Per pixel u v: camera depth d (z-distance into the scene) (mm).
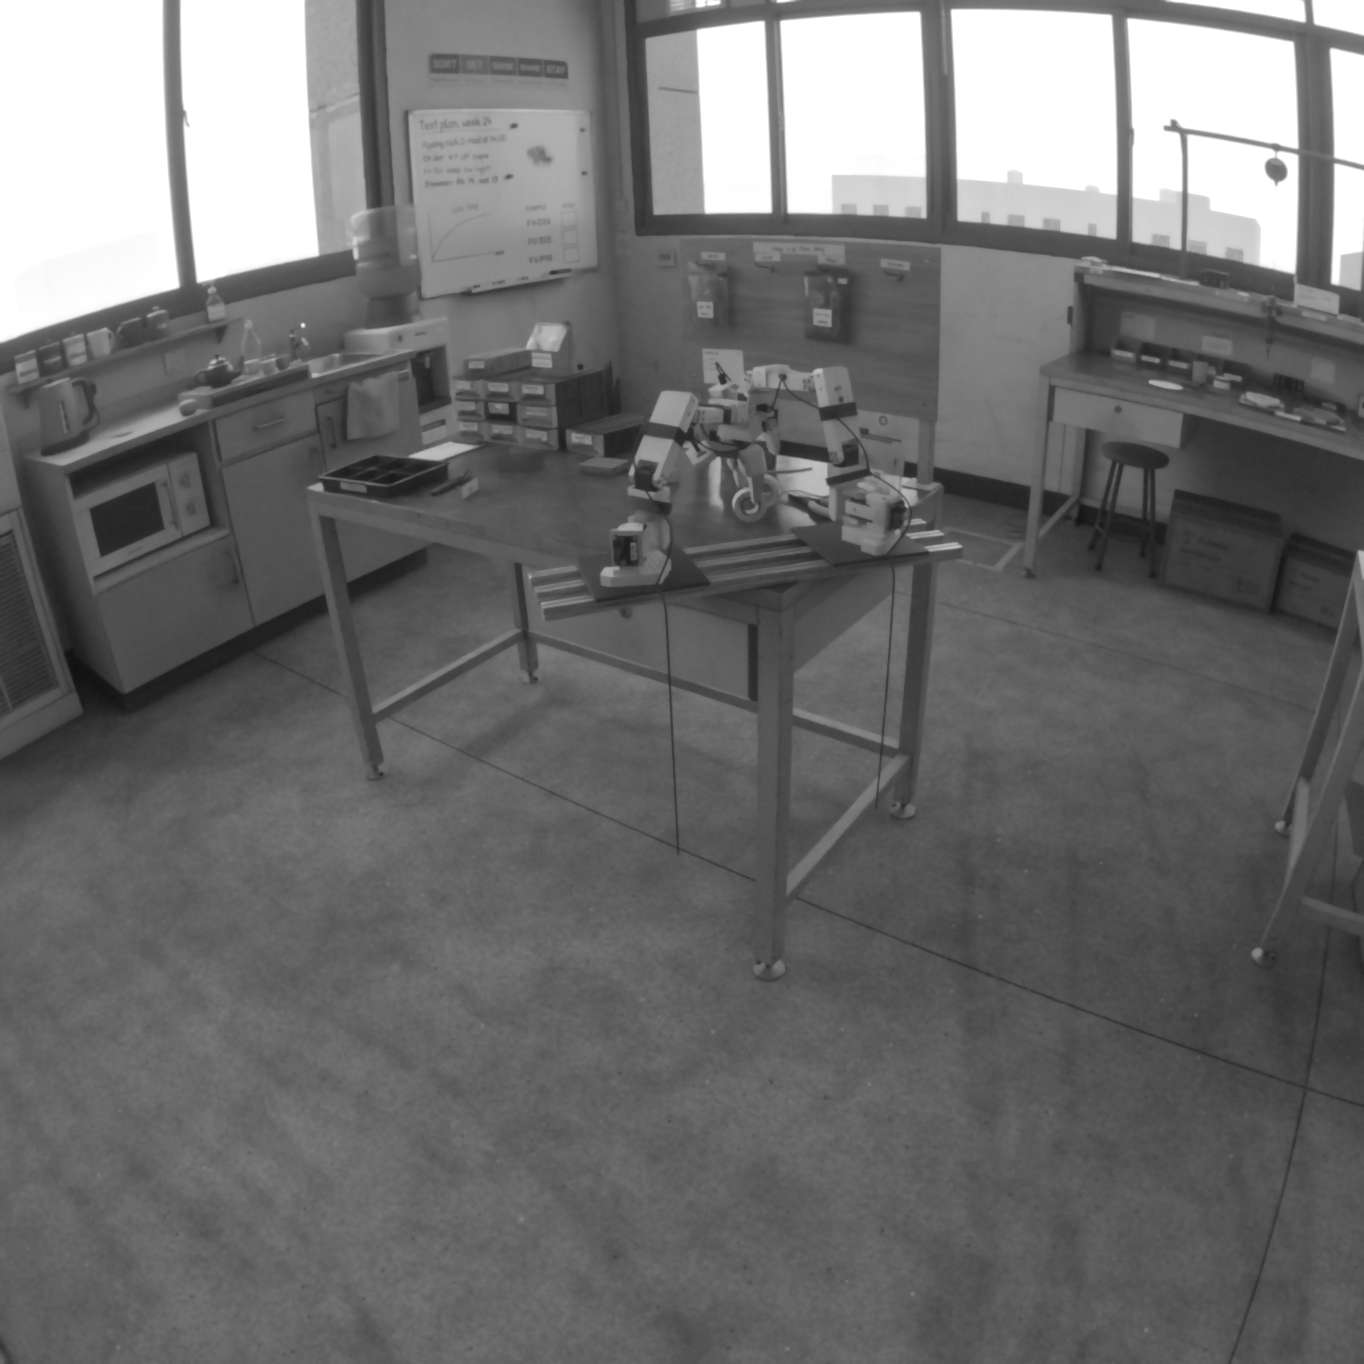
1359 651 2668
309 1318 1055
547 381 1951
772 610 1304
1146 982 1564
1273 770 2112
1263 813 1964
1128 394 2689
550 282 4260
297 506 2913
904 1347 1018
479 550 1635
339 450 2985
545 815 2131
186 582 2637
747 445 1409
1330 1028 1375
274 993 1642
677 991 1653
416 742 2423
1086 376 2752
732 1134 1373
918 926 1762
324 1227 1201
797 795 2160
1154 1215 1134
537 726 2470
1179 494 3177
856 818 1800
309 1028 1568
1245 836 1898
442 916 1842
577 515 1608
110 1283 1040
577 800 2178
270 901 1877
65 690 2561
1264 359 2870
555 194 4062
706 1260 1173
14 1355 870
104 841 2055
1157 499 3469
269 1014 1593
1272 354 2839
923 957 1688
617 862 1979
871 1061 1484
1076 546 3493
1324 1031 1372
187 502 2646
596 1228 1226
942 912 1791
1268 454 3070
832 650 2775
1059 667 2636
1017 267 3385
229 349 3023
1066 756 2236
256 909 1853
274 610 2955
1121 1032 1470
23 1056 1427
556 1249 1193
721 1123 1393
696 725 2443
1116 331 3211
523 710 2545
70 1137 1280
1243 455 3143
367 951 1751
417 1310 1088
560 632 1606
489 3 3300
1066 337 3403
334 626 2077
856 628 2898
